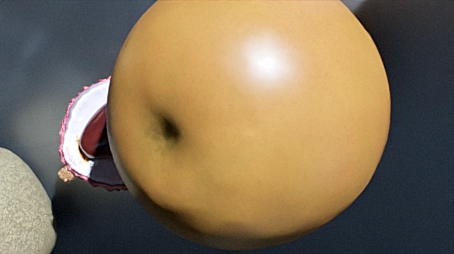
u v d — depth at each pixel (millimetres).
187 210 136
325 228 205
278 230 139
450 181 184
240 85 124
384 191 192
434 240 194
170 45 130
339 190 137
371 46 142
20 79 223
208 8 131
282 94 124
